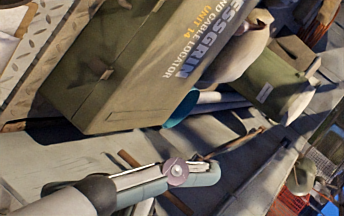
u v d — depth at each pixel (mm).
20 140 676
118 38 649
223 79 1316
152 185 162
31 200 575
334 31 2907
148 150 979
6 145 641
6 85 599
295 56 1912
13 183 579
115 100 664
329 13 2006
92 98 651
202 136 1359
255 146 1736
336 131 2883
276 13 1654
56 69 662
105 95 648
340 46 2900
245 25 1084
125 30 648
